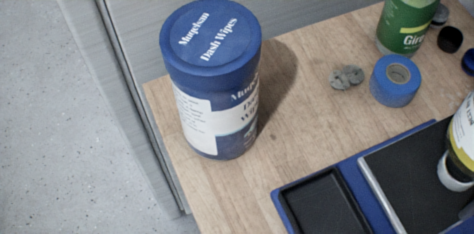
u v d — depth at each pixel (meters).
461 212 0.391
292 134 0.637
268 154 0.622
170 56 0.452
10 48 1.867
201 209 0.585
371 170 0.425
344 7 0.858
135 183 1.543
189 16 0.480
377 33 0.690
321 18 0.859
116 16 0.645
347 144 0.627
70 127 1.659
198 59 0.451
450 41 0.686
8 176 1.559
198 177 0.608
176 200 1.342
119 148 1.611
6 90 1.753
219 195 0.594
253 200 0.590
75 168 1.574
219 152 0.593
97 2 0.622
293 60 0.700
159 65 0.781
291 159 0.618
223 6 0.487
